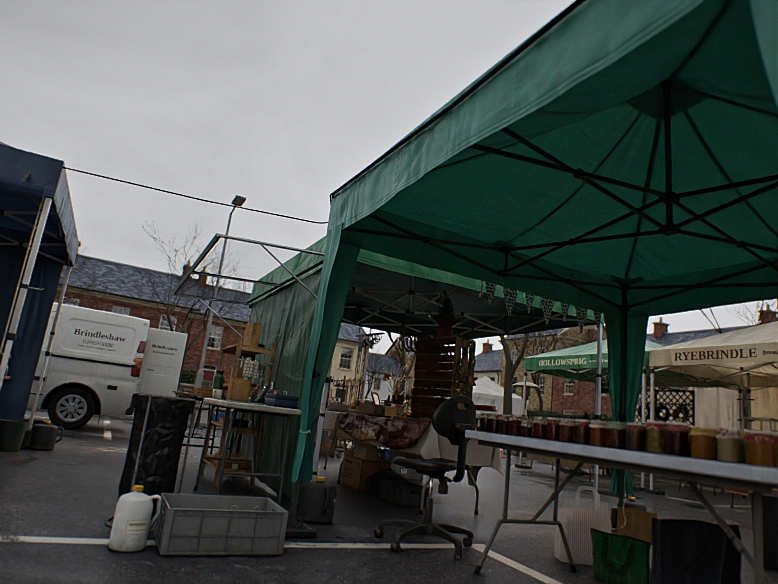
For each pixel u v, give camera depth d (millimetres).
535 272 4569
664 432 1956
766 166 3260
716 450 1811
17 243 5580
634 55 2247
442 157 2431
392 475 5166
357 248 3791
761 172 3296
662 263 4544
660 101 3381
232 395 3878
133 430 3018
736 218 3680
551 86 1846
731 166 3372
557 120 2900
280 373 5012
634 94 2965
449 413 3284
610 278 4981
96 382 7981
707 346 8130
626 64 2323
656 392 11788
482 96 2234
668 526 2359
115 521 2485
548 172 3636
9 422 4991
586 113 2984
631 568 2791
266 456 4930
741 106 3120
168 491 2994
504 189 3734
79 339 8000
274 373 5238
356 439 5393
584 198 3854
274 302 5852
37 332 5574
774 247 3826
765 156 3216
